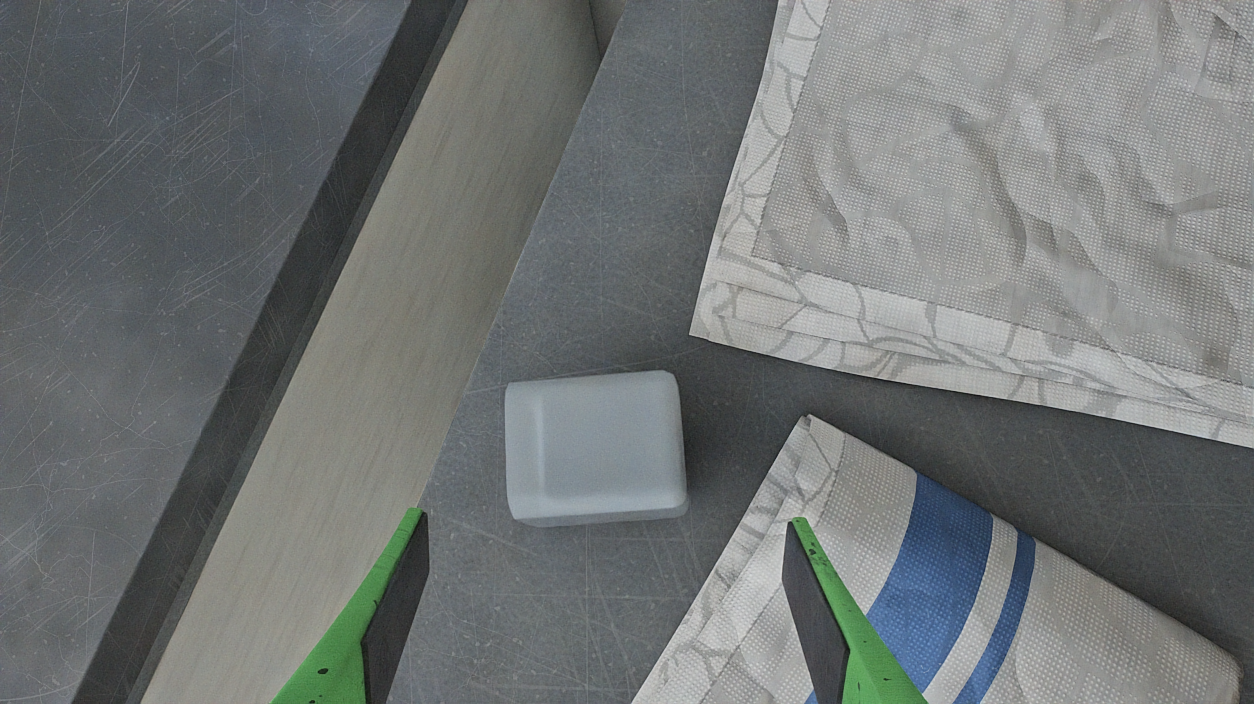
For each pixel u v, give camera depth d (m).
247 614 0.370
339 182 0.325
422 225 0.412
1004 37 0.287
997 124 0.289
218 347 0.301
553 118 0.541
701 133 0.303
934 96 0.292
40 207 0.321
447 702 0.259
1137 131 0.284
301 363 0.347
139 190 0.320
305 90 0.326
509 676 0.260
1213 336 0.267
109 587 0.281
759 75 0.308
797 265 0.282
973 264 0.278
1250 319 0.268
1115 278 0.273
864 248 0.281
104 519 0.287
